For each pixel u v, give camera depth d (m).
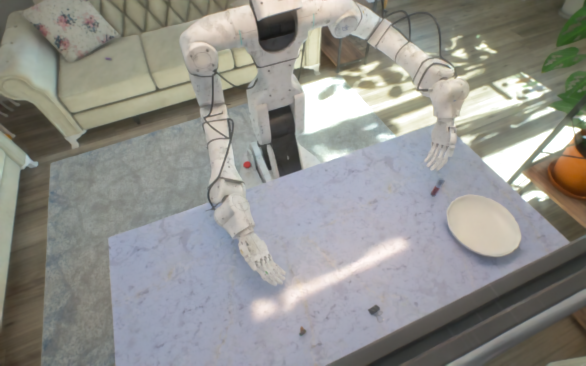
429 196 1.137
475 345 0.200
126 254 1.040
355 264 0.992
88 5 2.215
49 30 2.136
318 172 1.221
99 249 1.817
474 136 2.269
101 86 2.087
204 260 1.017
